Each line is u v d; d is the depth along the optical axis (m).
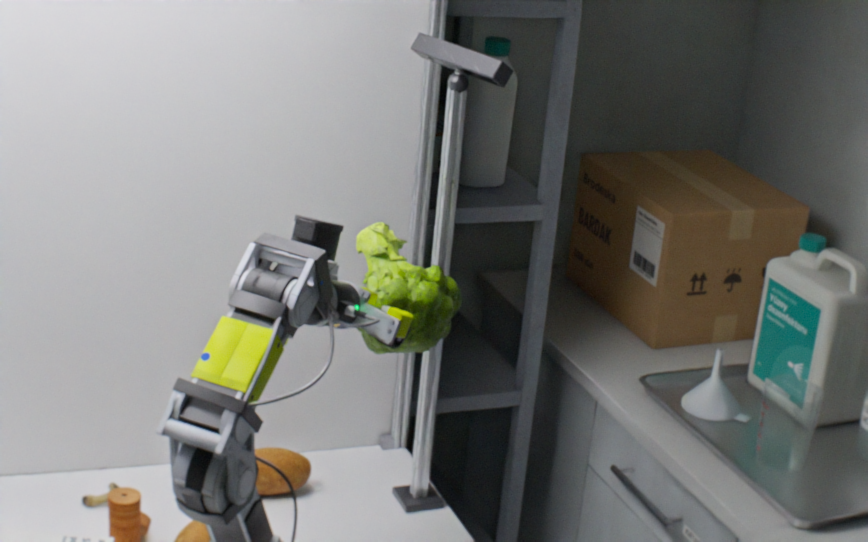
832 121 2.726
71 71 1.863
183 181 1.963
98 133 1.900
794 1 2.836
